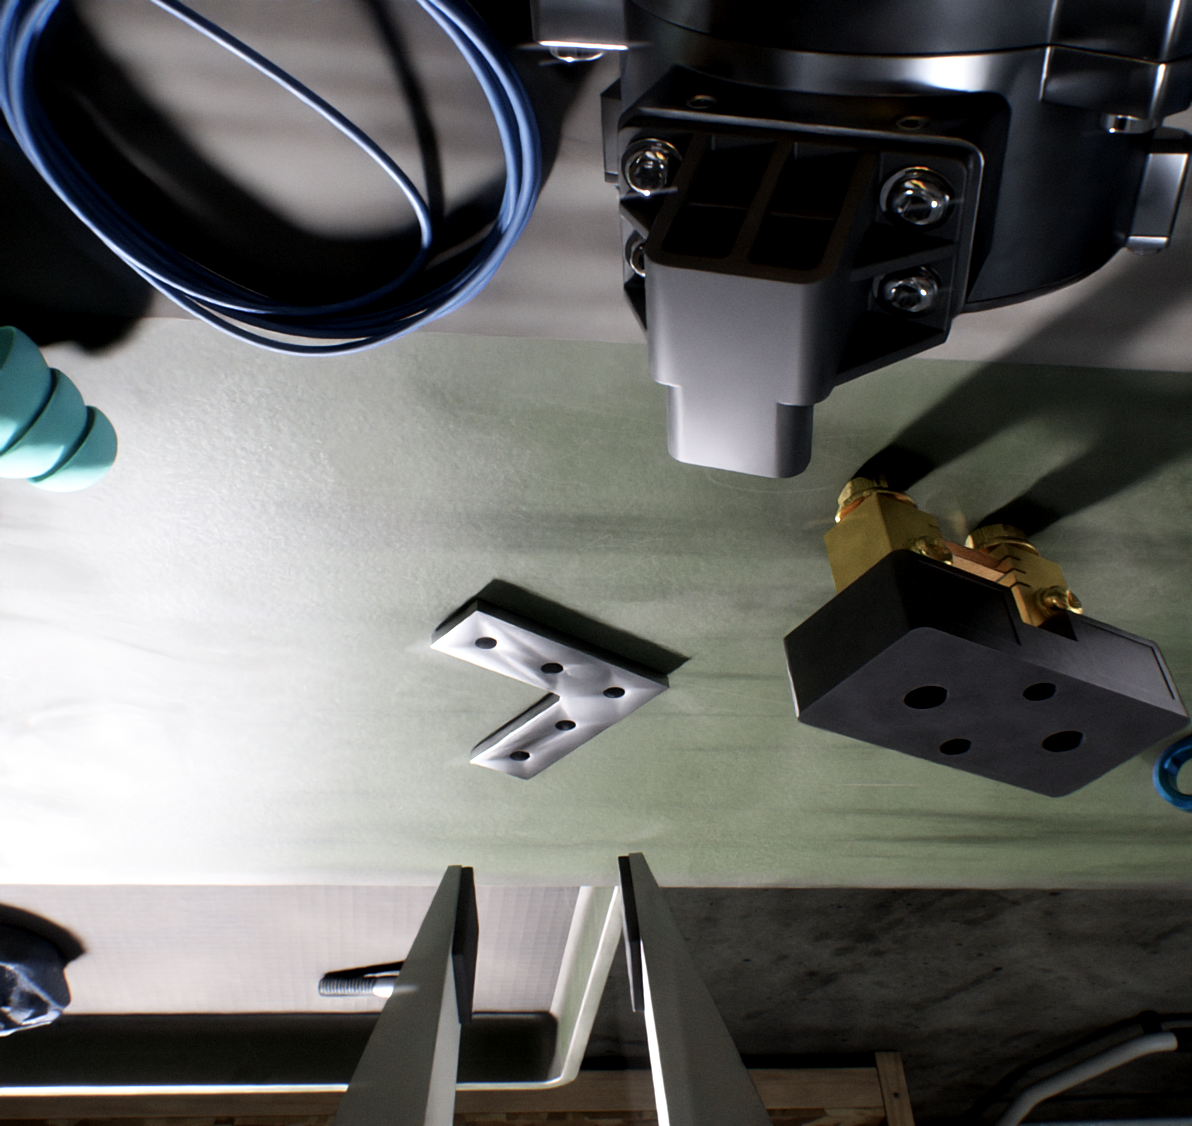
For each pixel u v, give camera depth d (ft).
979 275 0.570
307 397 0.959
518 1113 6.410
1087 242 0.584
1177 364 0.974
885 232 0.506
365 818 1.400
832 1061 6.908
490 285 0.890
